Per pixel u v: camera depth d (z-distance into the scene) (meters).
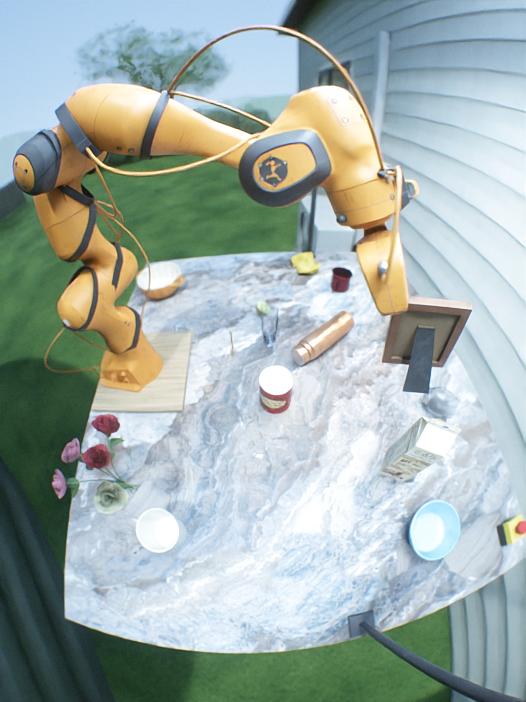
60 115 0.219
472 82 0.503
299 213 2.372
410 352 0.461
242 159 0.269
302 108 0.224
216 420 0.719
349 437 0.675
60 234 0.407
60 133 0.247
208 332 0.941
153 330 0.953
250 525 0.532
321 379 0.804
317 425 0.704
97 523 0.501
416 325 0.402
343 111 0.214
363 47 1.105
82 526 0.488
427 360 0.409
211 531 0.519
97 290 0.507
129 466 0.618
